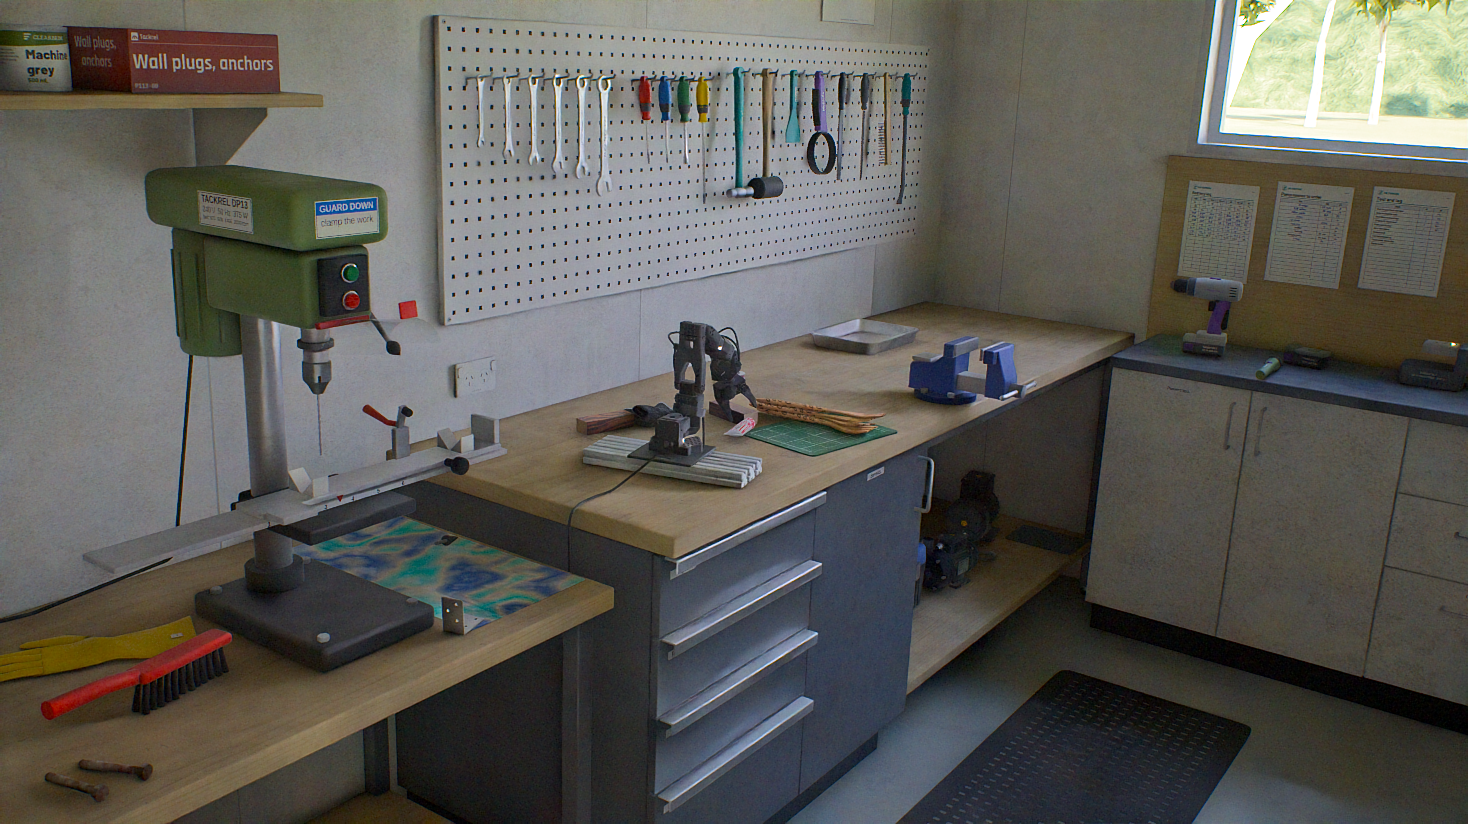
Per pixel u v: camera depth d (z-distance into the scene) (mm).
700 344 2577
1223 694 3684
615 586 2328
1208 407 3674
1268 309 3932
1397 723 3558
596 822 2480
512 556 2373
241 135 2090
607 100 2963
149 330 2170
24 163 1955
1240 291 3765
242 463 2368
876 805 3064
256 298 1898
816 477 2592
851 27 3813
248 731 1741
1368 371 3714
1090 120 4149
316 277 1842
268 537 2071
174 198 1930
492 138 2693
